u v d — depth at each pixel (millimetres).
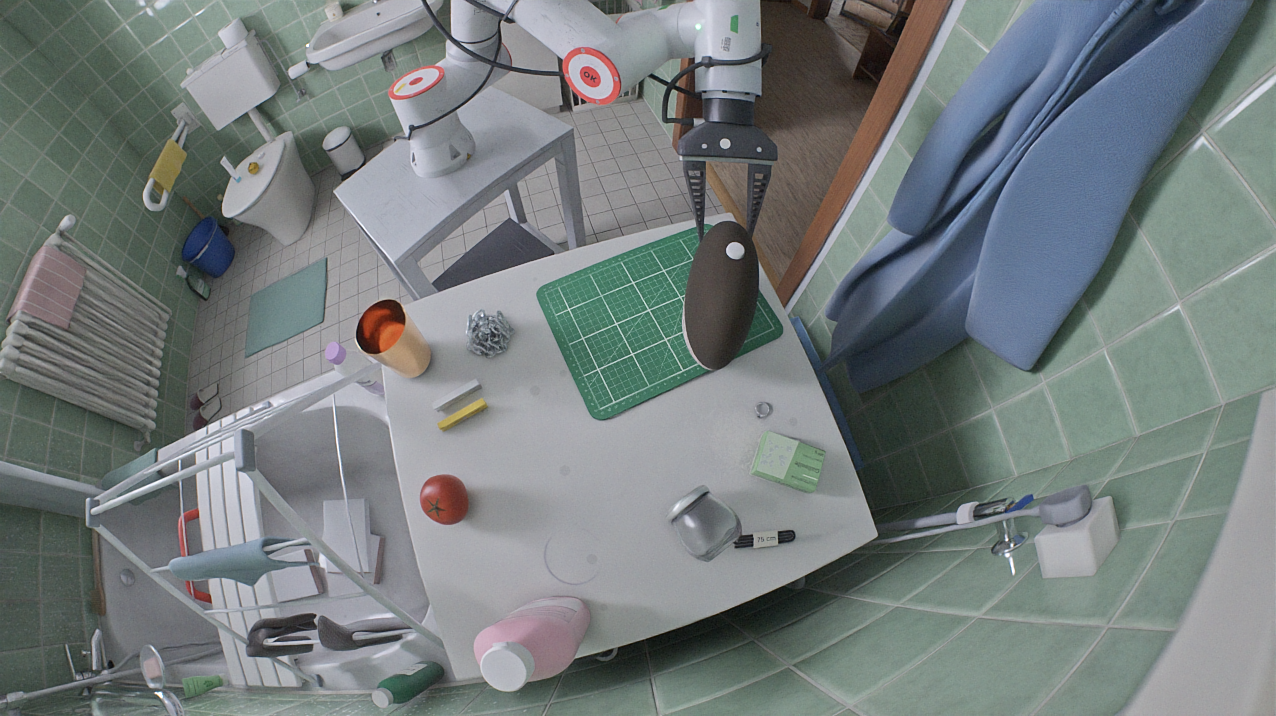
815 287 1226
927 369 851
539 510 540
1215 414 199
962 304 618
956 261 578
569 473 557
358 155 1811
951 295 642
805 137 1981
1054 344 491
